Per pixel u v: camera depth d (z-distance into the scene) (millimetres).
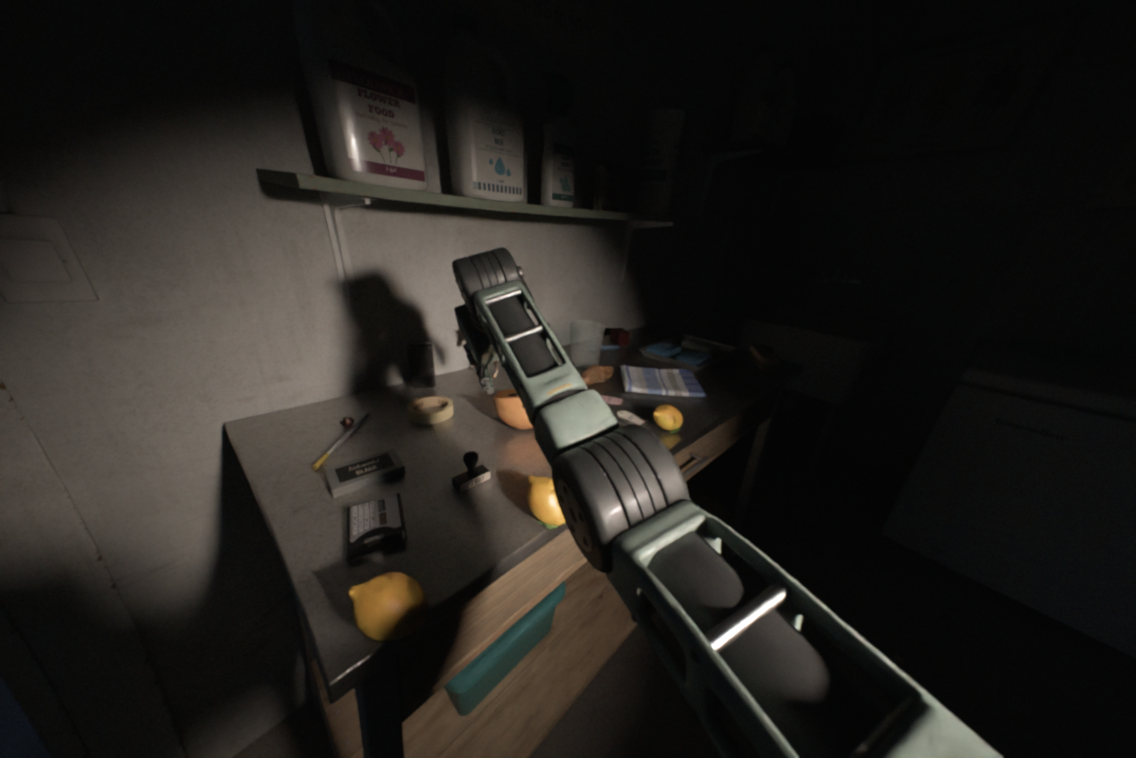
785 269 2587
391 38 732
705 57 1513
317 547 558
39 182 630
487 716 1005
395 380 1047
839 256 2386
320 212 832
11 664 774
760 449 1528
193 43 678
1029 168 1906
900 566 1819
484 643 635
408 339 1035
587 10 1113
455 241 1040
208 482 859
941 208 2089
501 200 917
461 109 815
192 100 691
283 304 838
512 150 891
